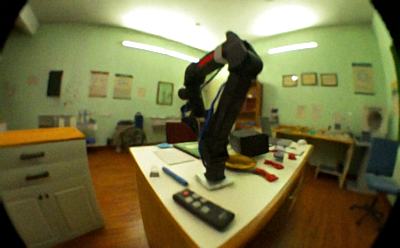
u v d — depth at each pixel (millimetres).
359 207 568
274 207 257
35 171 352
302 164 525
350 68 1249
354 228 427
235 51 275
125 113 2833
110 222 785
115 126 2713
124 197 1187
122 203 1081
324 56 1642
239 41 266
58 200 454
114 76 2550
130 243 641
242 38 2889
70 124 1290
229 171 483
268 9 1645
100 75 2338
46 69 1472
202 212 230
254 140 628
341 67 1399
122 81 2682
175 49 3399
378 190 357
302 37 1930
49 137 492
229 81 317
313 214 865
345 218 606
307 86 2039
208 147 381
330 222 663
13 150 235
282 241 666
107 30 2195
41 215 314
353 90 1270
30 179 300
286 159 613
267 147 651
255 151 639
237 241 170
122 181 1503
